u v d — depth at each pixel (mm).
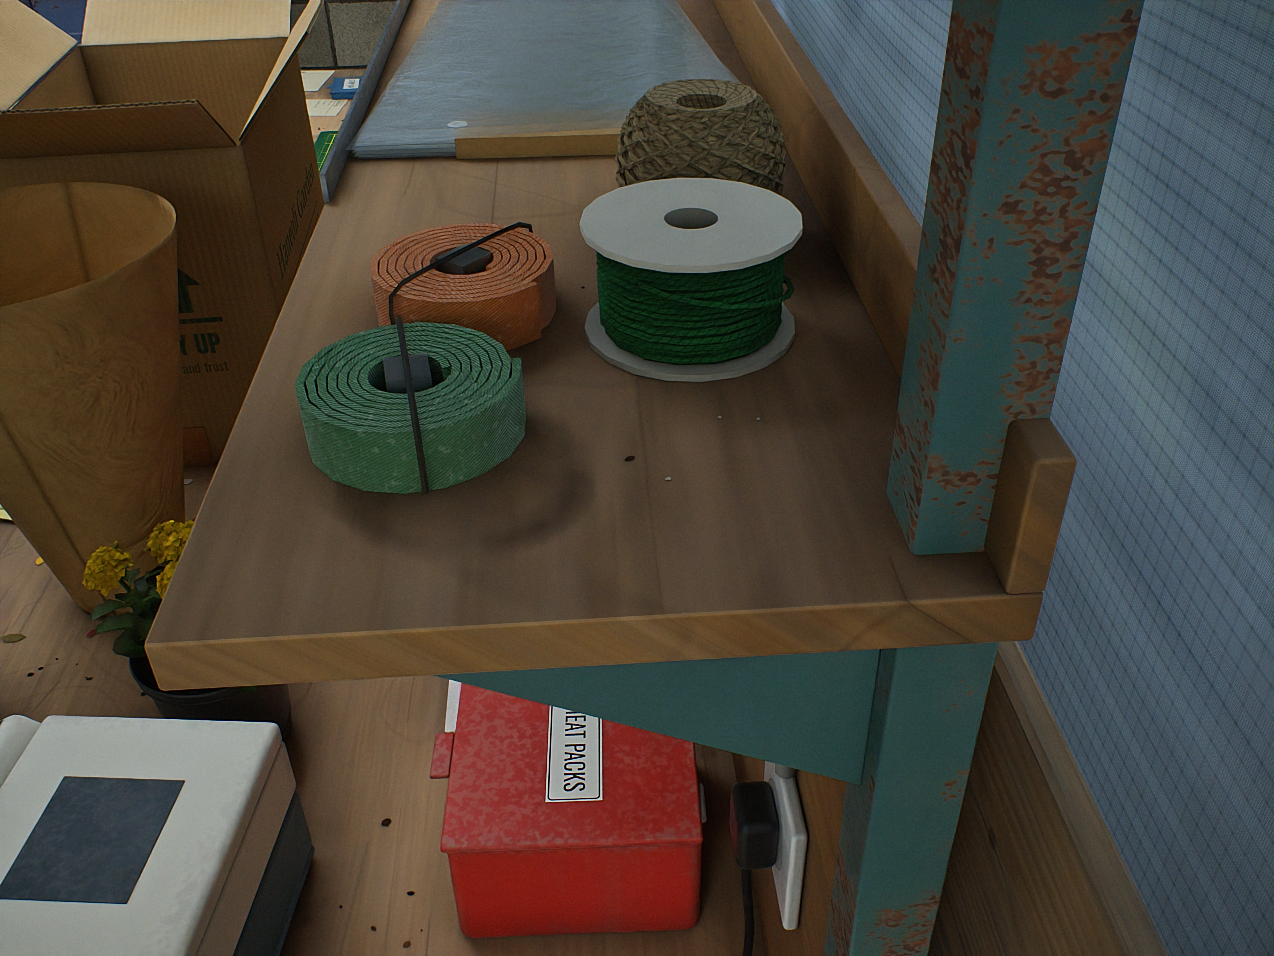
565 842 748
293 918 824
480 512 387
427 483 393
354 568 364
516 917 794
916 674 398
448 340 434
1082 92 283
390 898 837
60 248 1048
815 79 615
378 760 942
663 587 355
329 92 2425
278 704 925
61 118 979
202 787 736
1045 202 300
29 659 1043
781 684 417
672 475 404
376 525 382
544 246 503
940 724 413
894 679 399
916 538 363
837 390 449
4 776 756
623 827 757
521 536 376
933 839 452
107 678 1023
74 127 1006
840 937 510
